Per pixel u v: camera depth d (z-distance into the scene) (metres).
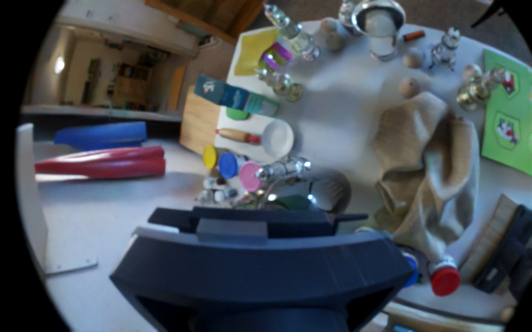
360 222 0.321
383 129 0.286
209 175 0.505
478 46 0.166
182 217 0.058
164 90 2.507
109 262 0.196
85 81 1.872
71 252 0.149
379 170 0.284
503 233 0.151
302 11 1.119
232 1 1.140
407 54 0.226
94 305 0.106
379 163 0.280
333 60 0.334
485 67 0.163
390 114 0.268
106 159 0.402
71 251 0.151
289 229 0.060
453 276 0.164
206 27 1.012
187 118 1.131
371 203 0.309
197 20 0.924
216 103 0.265
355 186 0.325
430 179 0.222
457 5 0.516
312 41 0.306
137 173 0.501
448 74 0.216
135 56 2.801
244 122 0.470
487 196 0.185
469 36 0.533
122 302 0.146
